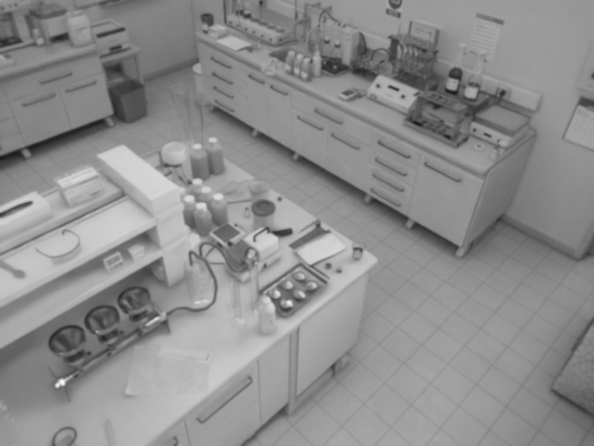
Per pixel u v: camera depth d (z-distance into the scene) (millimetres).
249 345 2260
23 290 1884
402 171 3898
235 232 2749
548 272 3866
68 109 4860
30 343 2247
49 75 4580
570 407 3031
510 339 3391
